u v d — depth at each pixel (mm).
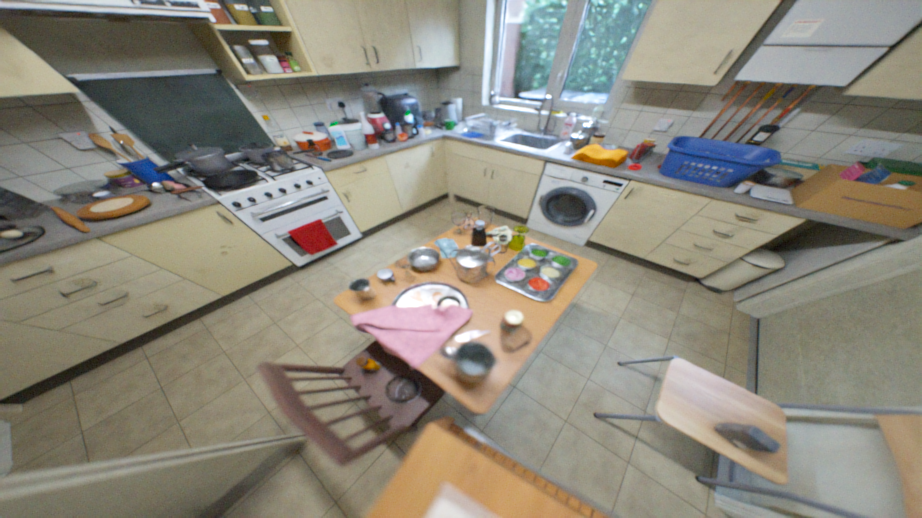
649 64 1295
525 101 2182
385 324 808
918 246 1026
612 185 1636
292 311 1667
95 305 1173
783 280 1487
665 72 1283
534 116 2109
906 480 601
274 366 660
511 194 2205
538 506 508
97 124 1180
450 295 902
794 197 1273
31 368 1143
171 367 1377
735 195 1294
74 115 1123
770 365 1339
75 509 484
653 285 1870
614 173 1546
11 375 1109
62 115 1102
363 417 1202
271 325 1584
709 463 1080
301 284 1851
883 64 941
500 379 715
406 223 2479
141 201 1131
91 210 1066
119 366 1379
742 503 905
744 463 775
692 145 1483
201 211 1251
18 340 1061
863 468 733
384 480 1031
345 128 1750
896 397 860
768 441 722
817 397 1058
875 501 674
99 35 1055
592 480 1035
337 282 1869
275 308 1685
